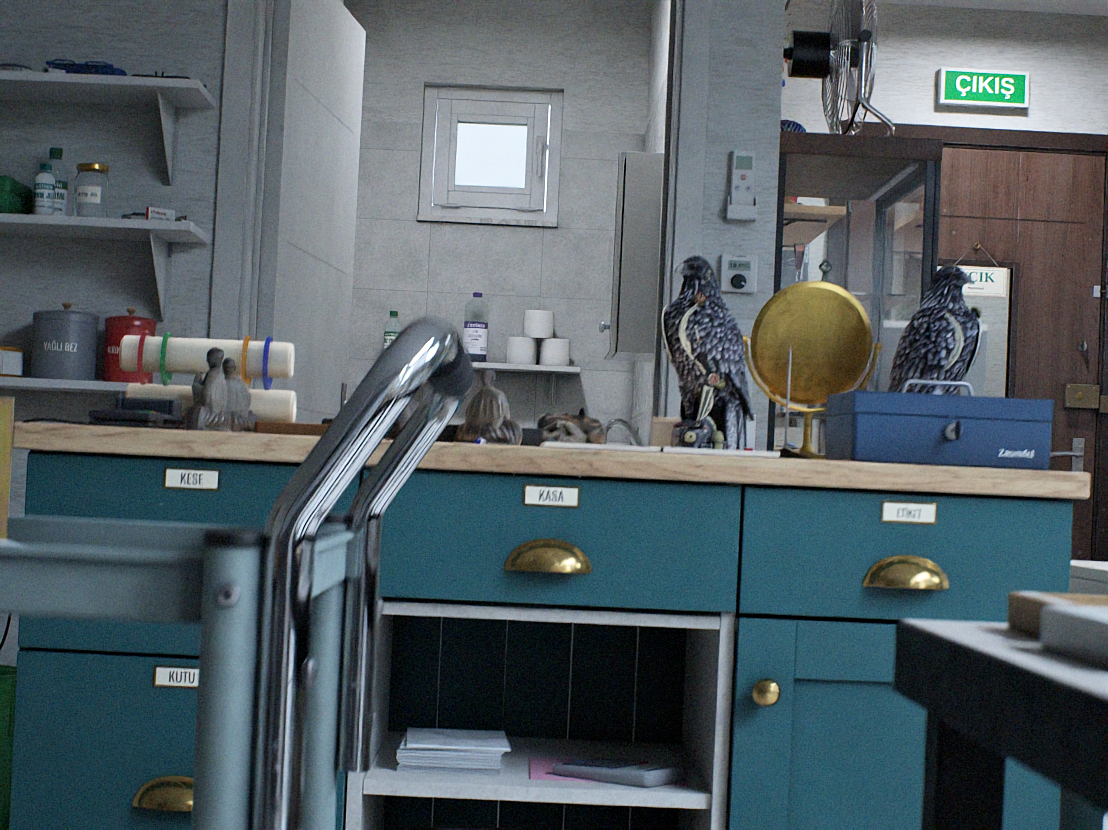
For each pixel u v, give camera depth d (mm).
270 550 832
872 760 2466
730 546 2463
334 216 5280
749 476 2454
